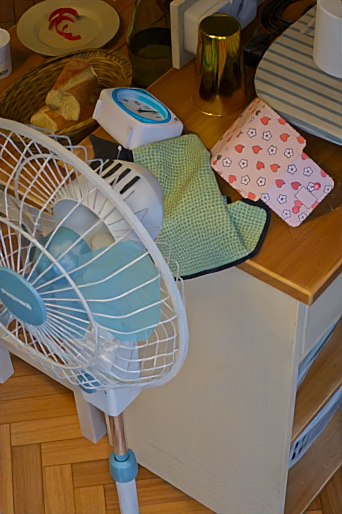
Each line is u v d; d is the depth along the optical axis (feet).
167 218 4.680
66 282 3.868
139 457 6.832
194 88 5.083
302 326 4.804
